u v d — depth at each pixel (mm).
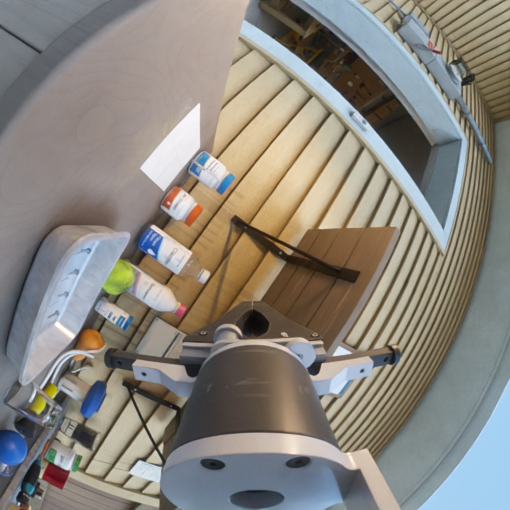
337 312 346
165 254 444
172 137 263
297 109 691
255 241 651
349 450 851
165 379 87
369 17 813
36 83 55
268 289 641
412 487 615
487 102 1447
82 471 423
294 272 578
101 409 494
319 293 424
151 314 557
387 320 850
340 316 333
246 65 620
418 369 980
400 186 820
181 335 579
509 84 1057
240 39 601
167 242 451
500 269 1057
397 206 836
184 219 470
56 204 126
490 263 1163
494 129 1545
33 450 194
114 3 62
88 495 442
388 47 925
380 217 804
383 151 790
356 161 762
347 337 769
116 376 518
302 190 700
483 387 740
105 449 480
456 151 1104
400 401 973
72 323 235
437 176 1188
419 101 1122
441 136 1219
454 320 1106
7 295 102
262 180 653
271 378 61
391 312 859
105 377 516
